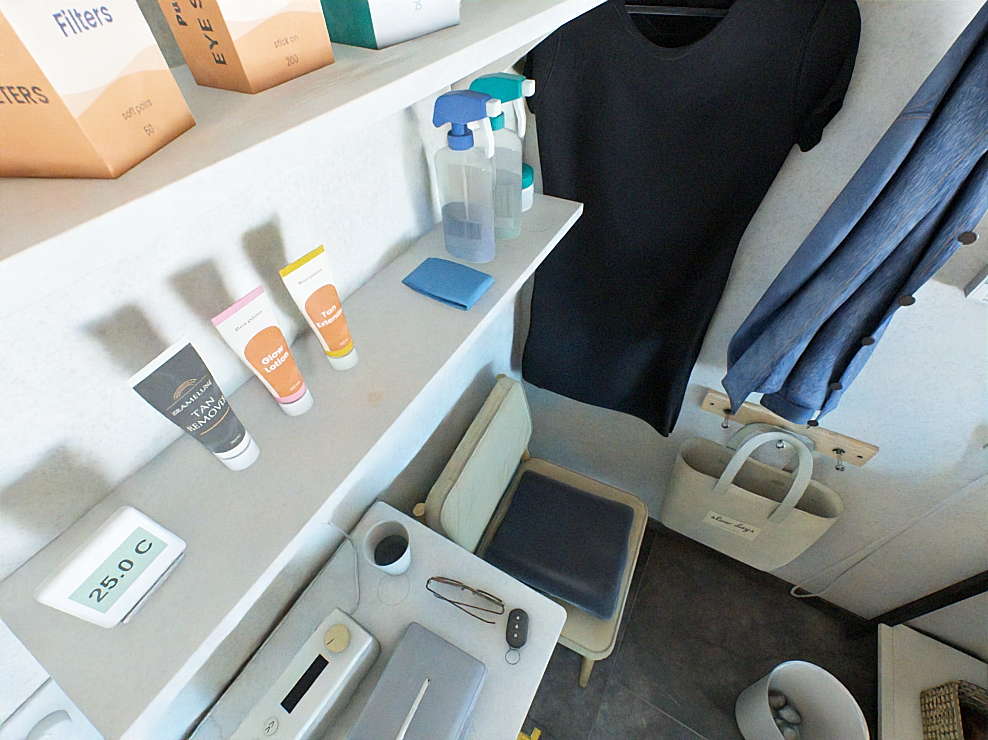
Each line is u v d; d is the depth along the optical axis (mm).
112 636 358
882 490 1063
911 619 1224
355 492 843
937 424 892
